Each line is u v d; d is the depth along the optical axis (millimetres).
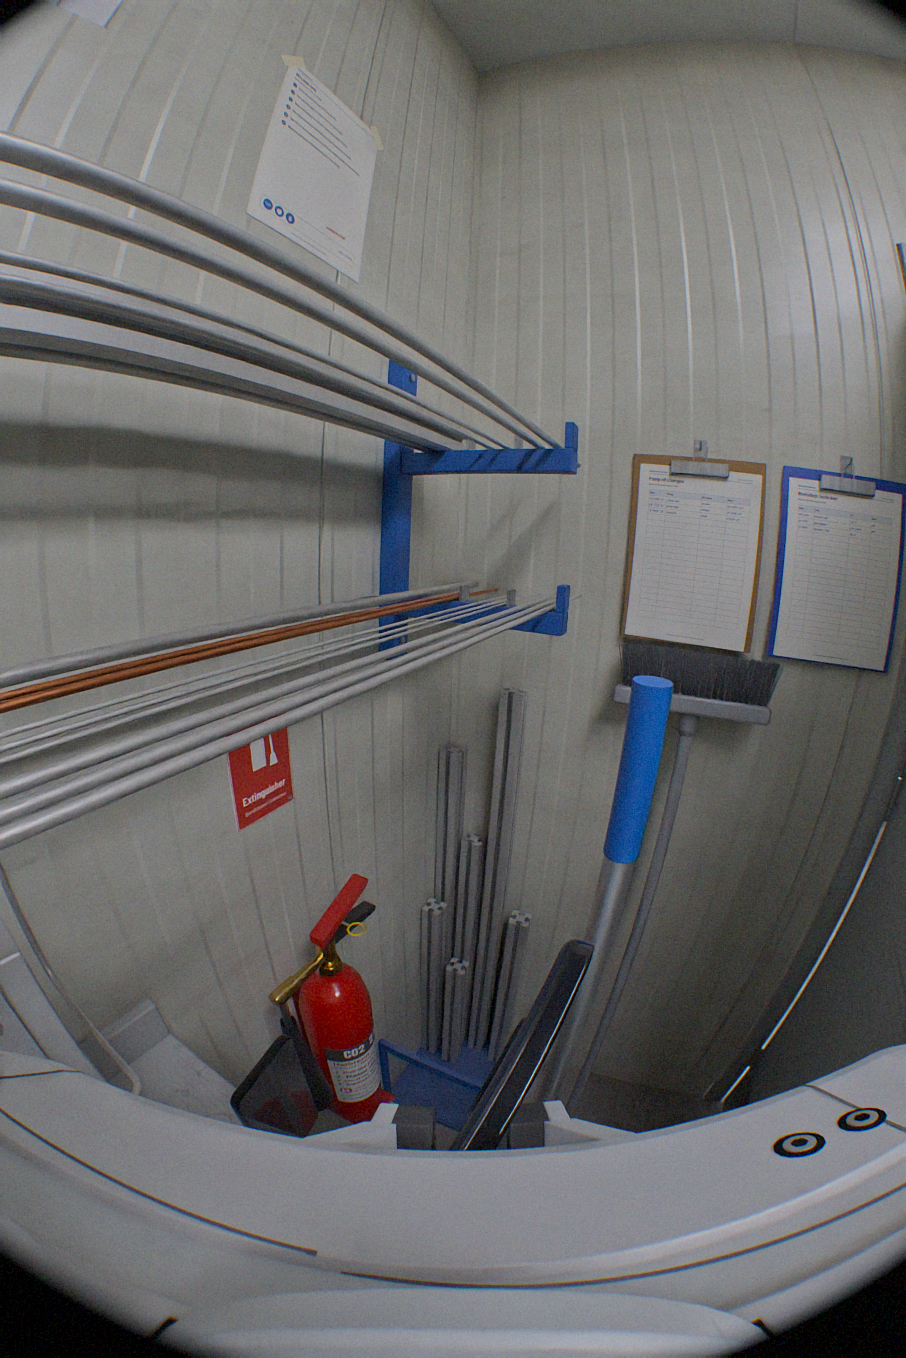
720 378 676
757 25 351
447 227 717
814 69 370
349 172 469
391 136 515
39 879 287
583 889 951
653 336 709
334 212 472
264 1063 255
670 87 532
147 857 395
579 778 916
